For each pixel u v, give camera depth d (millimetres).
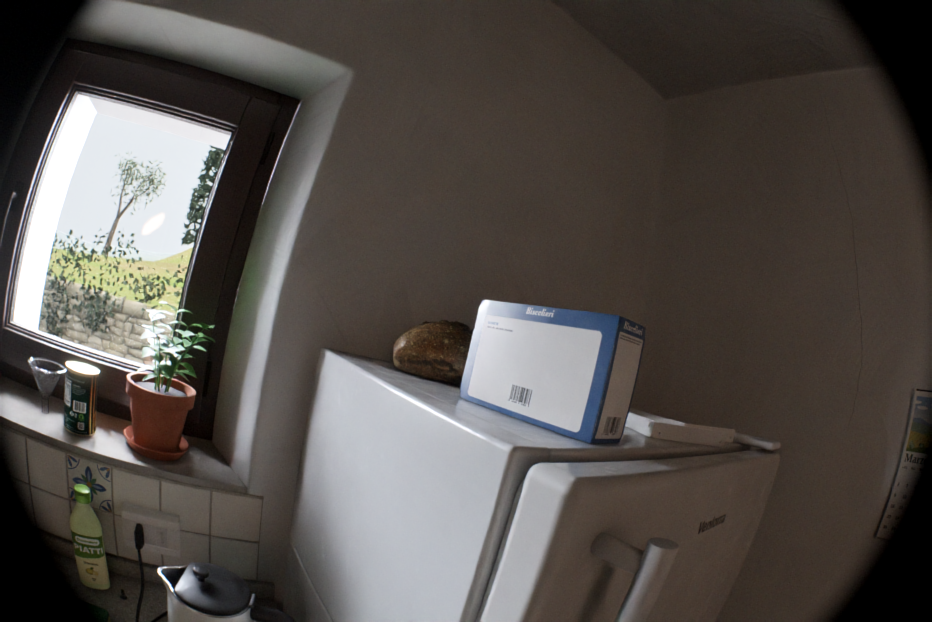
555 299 1063
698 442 502
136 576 532
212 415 848
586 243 1115
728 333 1009
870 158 680
